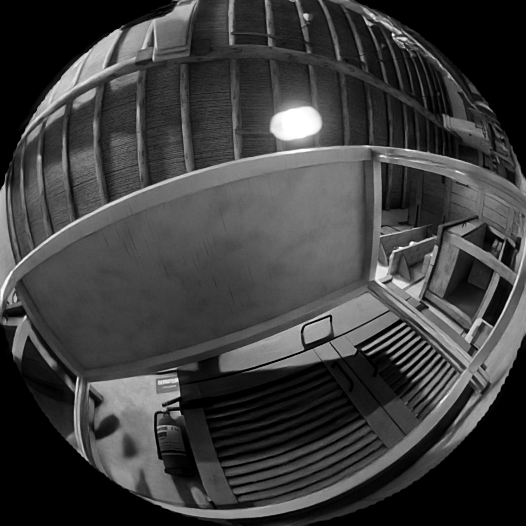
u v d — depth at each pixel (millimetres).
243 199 446
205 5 989
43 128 973
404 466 199
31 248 1580
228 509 141
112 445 438
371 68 2303
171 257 441
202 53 1400
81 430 228
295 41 1729
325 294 662
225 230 461
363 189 545
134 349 500
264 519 115
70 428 354
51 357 439
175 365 527
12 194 1023
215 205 430
